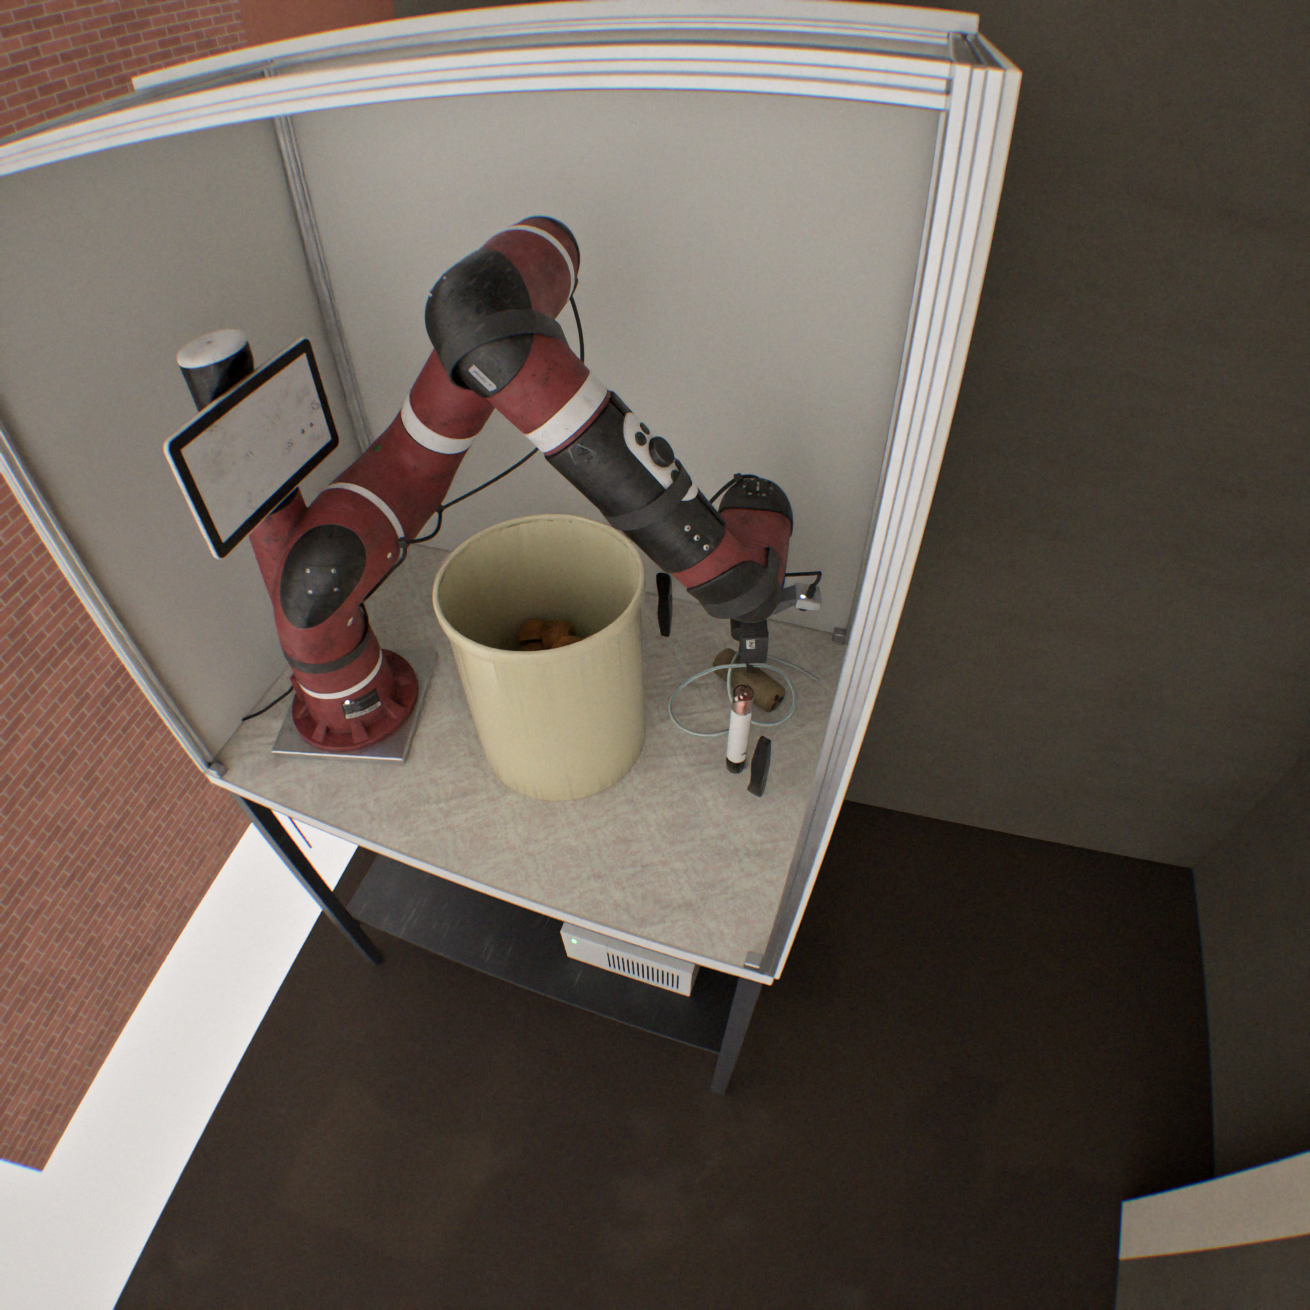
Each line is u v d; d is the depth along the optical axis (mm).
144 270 796
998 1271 1183
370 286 1081
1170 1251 1006
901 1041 1539
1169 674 1350
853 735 518
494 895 993
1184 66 684
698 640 1267
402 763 1113
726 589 802
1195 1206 994
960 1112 1417
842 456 1026
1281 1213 788
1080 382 1034
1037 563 1288
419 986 1679
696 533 758
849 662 471
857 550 1129
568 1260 1267
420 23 570
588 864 995
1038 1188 1285
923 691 1606
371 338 1153
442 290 624
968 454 1189
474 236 969
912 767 1797
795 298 889
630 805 1056
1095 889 1743
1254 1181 876
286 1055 1557
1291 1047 1137
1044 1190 1280
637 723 1055
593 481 718
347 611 958
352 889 1856
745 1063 1534
